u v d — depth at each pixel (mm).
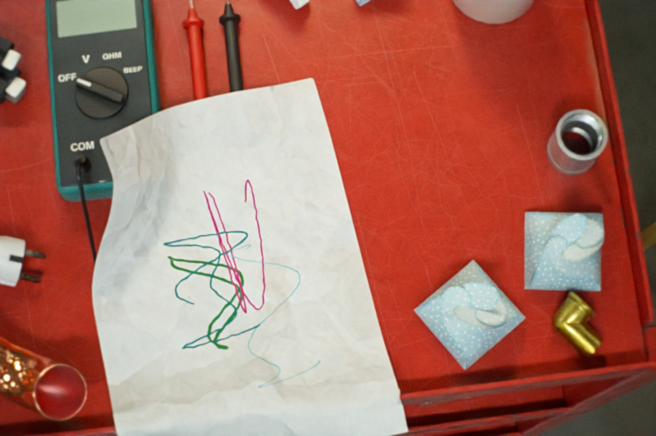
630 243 1040
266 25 1083
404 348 1026
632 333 1029
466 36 1082
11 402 1015
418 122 1066
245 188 1048
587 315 1011
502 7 1047
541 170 1057
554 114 1068
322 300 1029
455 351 1014
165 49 1079
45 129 1063
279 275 1036
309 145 1060
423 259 1041
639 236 1020
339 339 1022
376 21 1084
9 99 1062
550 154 1052
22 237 1044
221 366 1015
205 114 1047
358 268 1038
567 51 1080
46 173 1055
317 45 1080
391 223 1047
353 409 991
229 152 1050
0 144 1061
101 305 1022
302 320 1026
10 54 1040
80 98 1026
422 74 1075
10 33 1082
